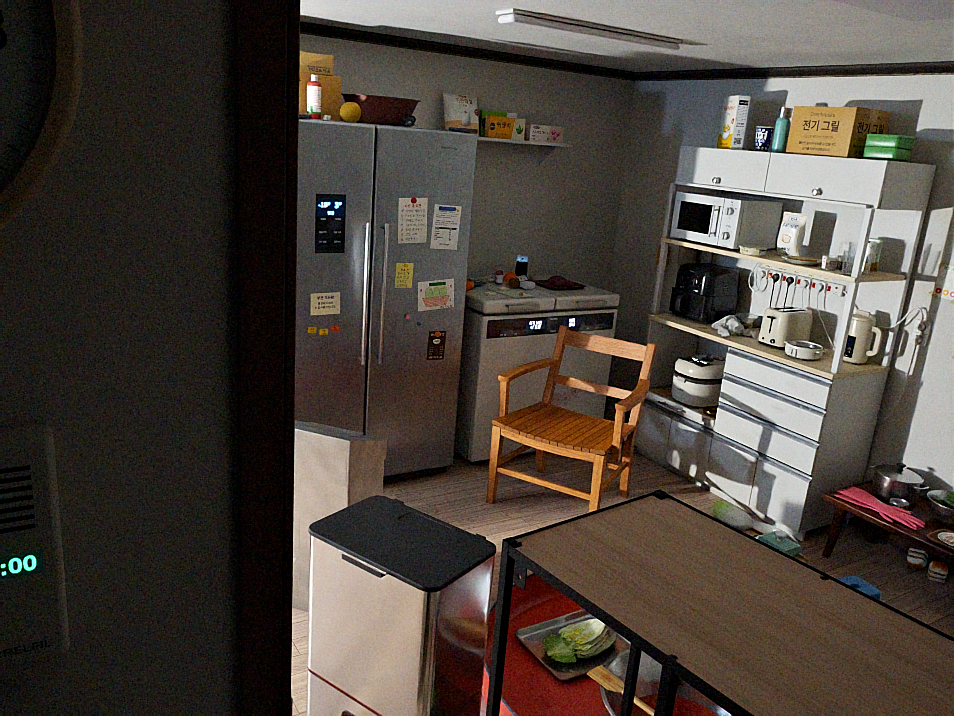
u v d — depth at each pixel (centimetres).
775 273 418.3
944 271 350.8
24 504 51.1
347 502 274.2
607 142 508.5
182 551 60.7
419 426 398.7
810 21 270.1
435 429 404.5
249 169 54.6
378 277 363.4
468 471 426.1
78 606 57.6
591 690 262.3
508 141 446.4
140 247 53.0
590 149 502.9
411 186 359.4
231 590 63.9
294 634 279.0
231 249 56.3
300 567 288.3
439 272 379.8
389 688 183.4
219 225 55.4
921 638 93.7
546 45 398.4
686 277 435.2
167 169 52.6
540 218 497.4
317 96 350.2
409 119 376.6
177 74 51.3
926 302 358.7
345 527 192.4
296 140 55.8
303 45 392.0
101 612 58.7
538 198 492.3
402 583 174.2
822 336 401.6
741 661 86.7
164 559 60.1
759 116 427.6
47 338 51.6
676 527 116.4
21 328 50.6
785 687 83.0
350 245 351.7
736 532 116.4
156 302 54.6
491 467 385.7
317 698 200.8
